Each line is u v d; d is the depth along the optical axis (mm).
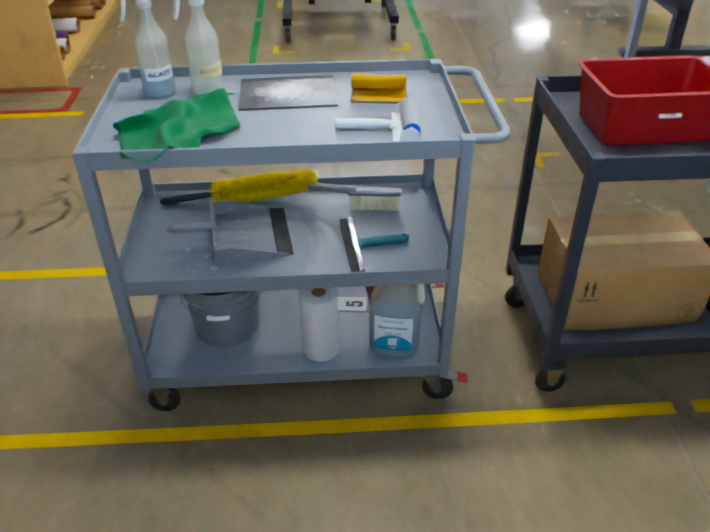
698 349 2071
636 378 2239
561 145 3510
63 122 3744
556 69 4308
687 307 2106
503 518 1841
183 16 5153
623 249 2065
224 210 2068
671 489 1907
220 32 4866
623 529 1812
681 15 4134
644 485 1918
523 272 2363
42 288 2616
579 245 1793
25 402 2167
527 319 2468
